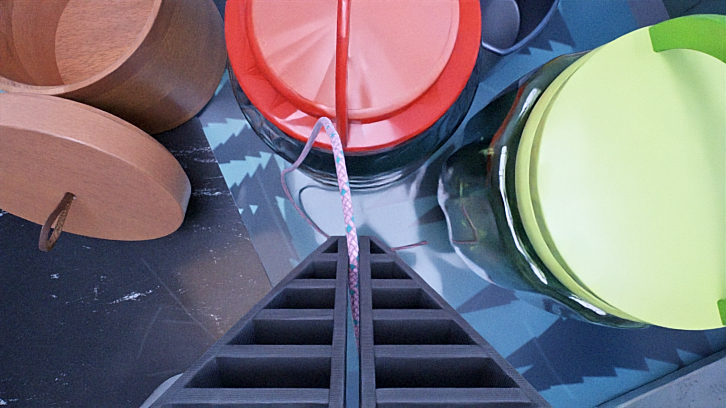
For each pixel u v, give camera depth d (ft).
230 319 1.303
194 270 1.306
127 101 1.044
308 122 0.745
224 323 1.302
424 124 0.745
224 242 1.308
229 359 0.300
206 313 1.303
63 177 0.986
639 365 1.307
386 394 0.276
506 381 0.293
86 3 1.290
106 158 0.910
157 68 1.012
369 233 1.317
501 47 1.308
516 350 1.309
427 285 0.361
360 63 0.705
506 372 0.291
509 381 0.290
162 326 1.302
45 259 1.307
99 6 1.289
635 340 1.309
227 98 1.327
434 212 1.318
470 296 1.312
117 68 0.915
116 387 1.298
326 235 1.305
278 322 0.330
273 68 0.705
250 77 0.747
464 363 0.306
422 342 0.345
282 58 0.705
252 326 0.330
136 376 1.299
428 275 1.314
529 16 1.244
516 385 0.285
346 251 0.397
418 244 1.307
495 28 1.309
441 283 1.313
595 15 1.332
